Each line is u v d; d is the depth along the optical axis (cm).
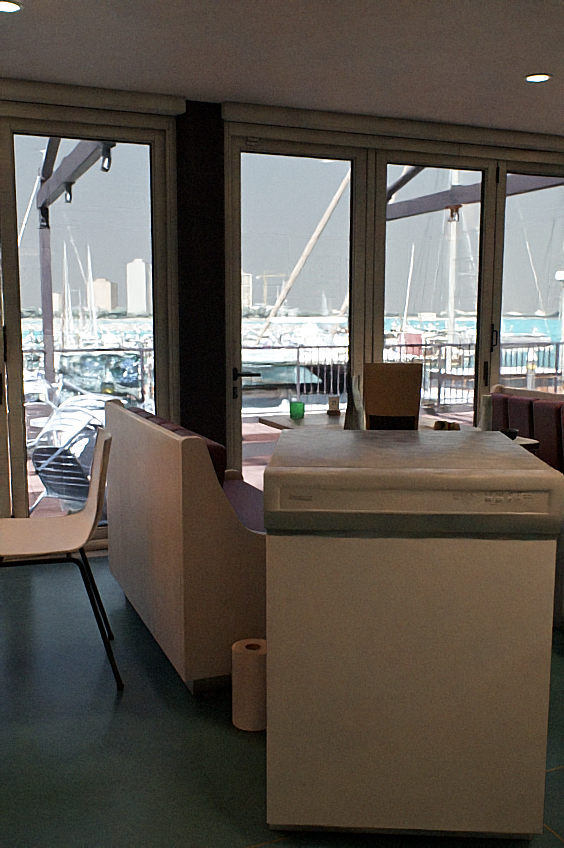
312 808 184.0
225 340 431.2
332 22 298.1
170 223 416.5
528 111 428.2
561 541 303.5
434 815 182.5
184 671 250.9
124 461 317.9
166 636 269.6
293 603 177.7
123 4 281.0
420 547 174.3
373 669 178.7
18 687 267.6
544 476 167.8
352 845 188.2
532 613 174.8
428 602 175.9
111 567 354.9
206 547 248.3
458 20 295.9
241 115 411.7
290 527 174.3
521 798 180.7
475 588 174.8
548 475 168.0
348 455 190.7
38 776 216.1
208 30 306.7
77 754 227.0
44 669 281.2
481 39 316.3
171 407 428.8
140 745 231.7
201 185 414.6
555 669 281.8
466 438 216.8
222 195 419.4
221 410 433.9
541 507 168.8
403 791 182.1
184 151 409.2
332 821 184.2
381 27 303.2
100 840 189.9
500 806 181.3
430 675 178.1
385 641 177.6
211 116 412.1
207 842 189.2
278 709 181.3
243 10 286.4
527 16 291.8
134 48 327.6
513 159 488.6
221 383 432.0
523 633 175.5
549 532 171.3
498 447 202.2
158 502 270.4
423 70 356.5
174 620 258.8
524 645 175.9
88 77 367.8
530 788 180.3
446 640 176.8
